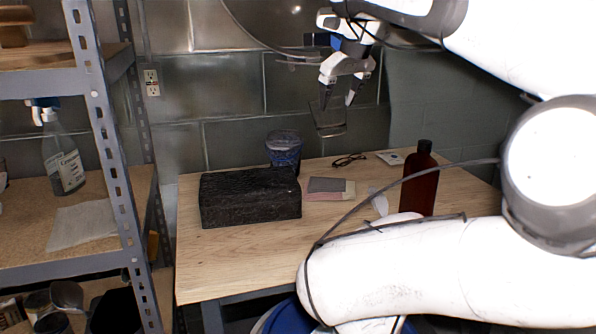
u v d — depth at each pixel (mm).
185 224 899
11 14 674
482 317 358
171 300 1136
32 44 759
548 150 247
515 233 324
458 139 1454
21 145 1019
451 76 1328
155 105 1080
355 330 563
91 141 1069
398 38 1212
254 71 1122
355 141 1323
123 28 978
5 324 1003
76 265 712
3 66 546
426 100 1342
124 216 698
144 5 971
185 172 1188
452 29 380
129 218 702
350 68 702
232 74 1107
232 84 1119
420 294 404
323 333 833
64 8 541
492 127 1480
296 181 921
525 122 273
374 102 1282
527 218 274
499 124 1484
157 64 997
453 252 370
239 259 774
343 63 679
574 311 288
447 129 1419
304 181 1112
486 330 1086
